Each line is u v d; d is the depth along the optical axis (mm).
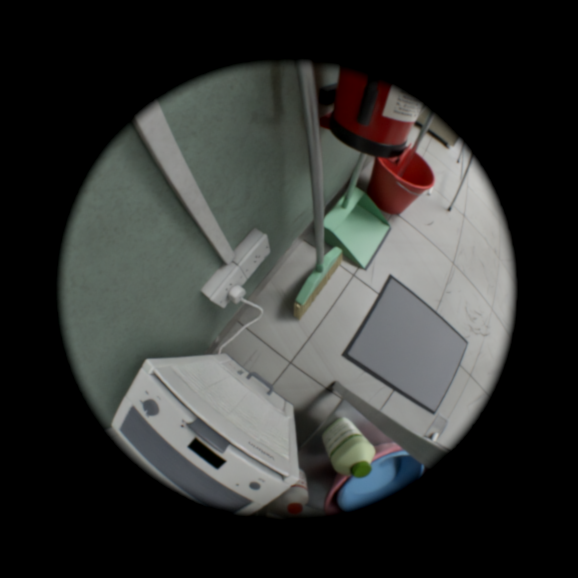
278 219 529
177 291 344
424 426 660
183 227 264
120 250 186
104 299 195
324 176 591
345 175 774
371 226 881
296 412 705
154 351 378
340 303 803
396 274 831
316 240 513
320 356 757
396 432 240
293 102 244
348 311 796
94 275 164
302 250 857
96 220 134
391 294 801
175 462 236
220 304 457
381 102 191
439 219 907
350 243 860
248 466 236
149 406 244
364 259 843
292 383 733
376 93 168
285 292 815
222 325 675
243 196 338
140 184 159
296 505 296
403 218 900
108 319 216
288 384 732
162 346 399
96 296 179
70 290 135
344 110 246
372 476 448
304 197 576
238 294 452
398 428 243
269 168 341
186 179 197
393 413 689
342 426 455
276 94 206
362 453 314
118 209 153
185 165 181
